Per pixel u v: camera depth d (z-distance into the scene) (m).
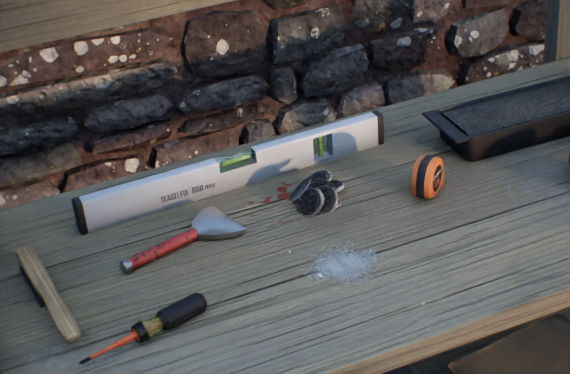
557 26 2.181
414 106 2.079
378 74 2.610
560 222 1.689
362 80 2.575
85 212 1.742
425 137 1.966
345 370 1.429
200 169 1.803
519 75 2.166
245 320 1.529
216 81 2.413
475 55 2.658
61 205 1.848
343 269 1.619
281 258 1.658
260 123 2.510
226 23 2.346
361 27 2.524
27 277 1.645
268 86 2.463
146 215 1.799
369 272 1.609
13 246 1.745
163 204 1.803
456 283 1.569
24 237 1.767
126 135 2.368
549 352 2.160
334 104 2.599
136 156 2.431
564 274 1.568
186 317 1.522
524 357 2.151
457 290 1.554
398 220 1.728
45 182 2.366
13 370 1.469
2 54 2.194
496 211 1.730
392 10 2.506
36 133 2.271
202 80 2.416
